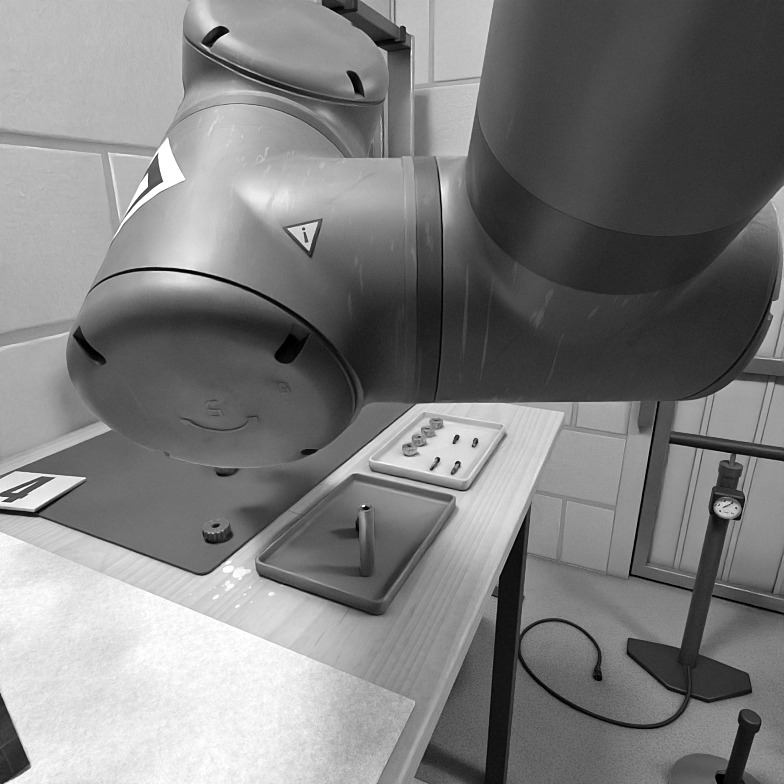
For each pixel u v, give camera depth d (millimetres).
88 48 672
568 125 113
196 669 341
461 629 376
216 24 227
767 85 92
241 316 152
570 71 104
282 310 157
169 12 771
